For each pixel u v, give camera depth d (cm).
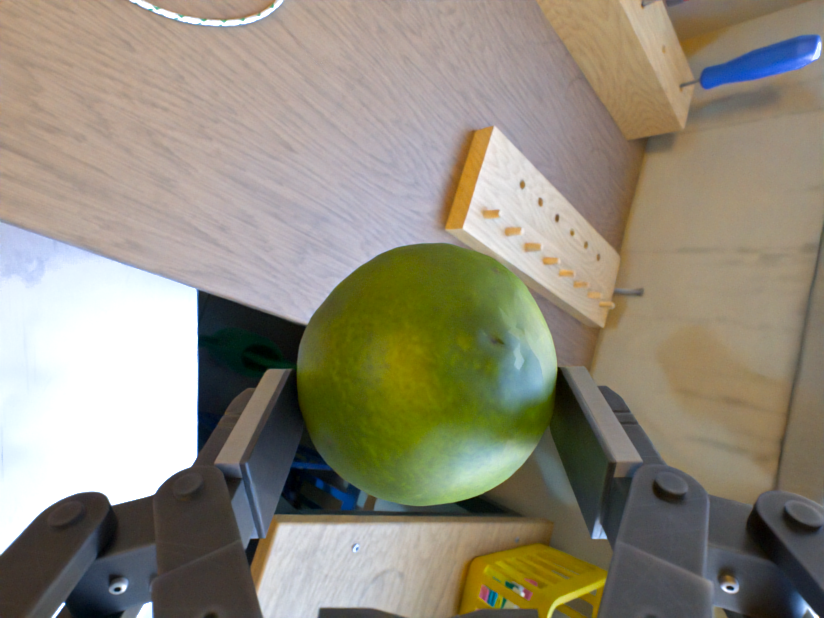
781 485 45.2
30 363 27.5
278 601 32.4
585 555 56.8
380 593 39.2
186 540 7.2
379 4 32.9
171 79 24.5
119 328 30.5
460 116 39.7
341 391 9.6
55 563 6.9
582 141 53.9
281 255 29.8
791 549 6.8
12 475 27.5
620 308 63.5
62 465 29.1
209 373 105.1
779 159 55.4
